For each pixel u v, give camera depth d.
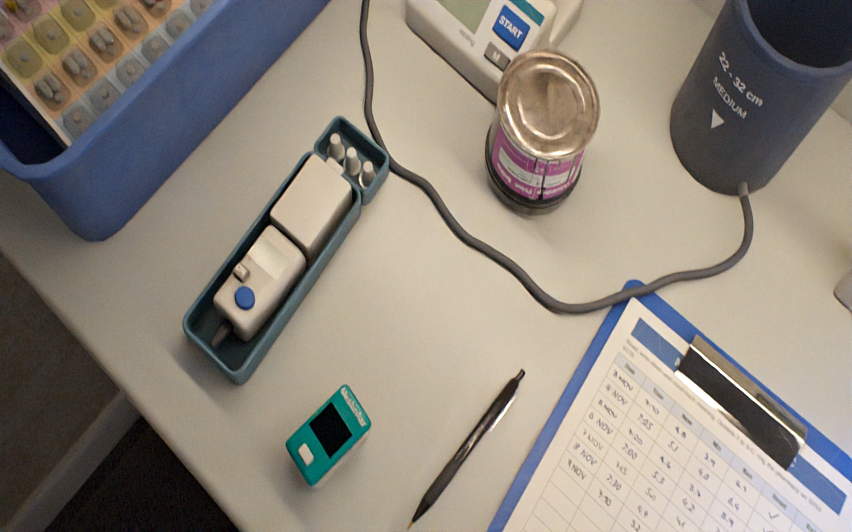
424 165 0.667
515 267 0.630
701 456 0.586
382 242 0.639
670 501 0.573
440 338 0.612
